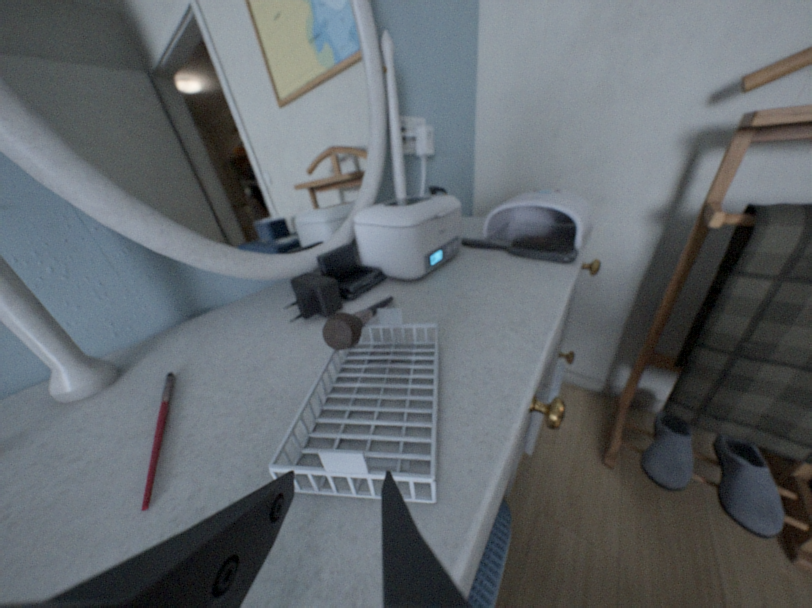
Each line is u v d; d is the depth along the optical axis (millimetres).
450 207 434
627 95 697
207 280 386
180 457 186
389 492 87
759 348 535
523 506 771
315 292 320
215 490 165
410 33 597
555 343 413
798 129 505
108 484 174
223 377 256
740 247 553
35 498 170
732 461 699
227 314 369
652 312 872
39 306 224
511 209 666
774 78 508
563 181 859
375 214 392
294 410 214
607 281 909
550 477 832
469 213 1057
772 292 493
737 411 604
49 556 142
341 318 212
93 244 292
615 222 827
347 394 217
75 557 141
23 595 129
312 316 345
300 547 137
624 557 660
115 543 145
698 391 632
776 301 496
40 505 166
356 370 249
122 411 228
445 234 438
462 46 770
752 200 652
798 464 693
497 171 962
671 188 724
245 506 80
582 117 767
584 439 929
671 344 880
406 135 620
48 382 271
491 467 163
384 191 641
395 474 138
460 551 130
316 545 137
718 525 699
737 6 553
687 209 723
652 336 776
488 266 442
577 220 463
